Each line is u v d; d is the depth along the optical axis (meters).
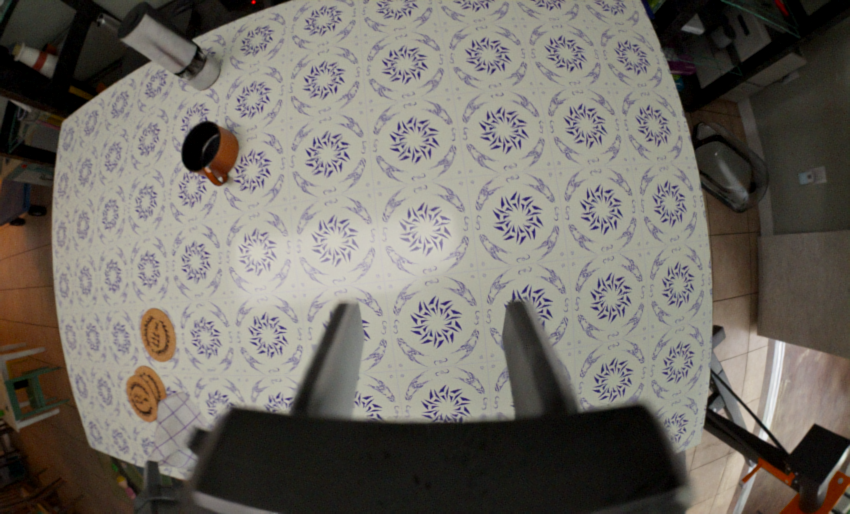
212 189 0.466
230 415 0.059
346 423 0.059
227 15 0.719
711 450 1.137
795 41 0.441
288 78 0.456
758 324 1.097
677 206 0.415
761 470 1.093
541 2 0.428
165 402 0.456
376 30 0.447
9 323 1.523
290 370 0.456
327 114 0.452
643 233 0.420
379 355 0.447
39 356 1.462
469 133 0.437
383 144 0.446
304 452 0.053
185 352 0.471
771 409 1.098
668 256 0.417
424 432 0.057
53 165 0.869
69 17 0.557
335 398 0.088
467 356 0.438
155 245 0.475
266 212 0.458
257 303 0.459
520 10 0.430
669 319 0.416
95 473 1.423
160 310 0.471
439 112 0.440
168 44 0.333
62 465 1.478
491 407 0.436
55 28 0.555
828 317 0.655
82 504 1.471
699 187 0.411
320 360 0.091
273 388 0.458
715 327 1.041
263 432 0.056
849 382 1.005
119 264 0.483
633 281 0.421
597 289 0.425
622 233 0.422
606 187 0.424
